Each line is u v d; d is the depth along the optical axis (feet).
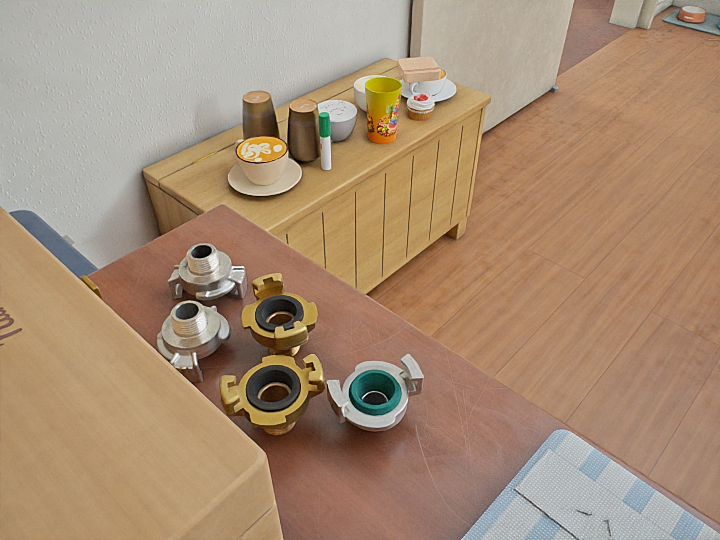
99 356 0.734
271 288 1.280
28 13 3.215
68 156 3.752
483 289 5.432
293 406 1.056
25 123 3.466
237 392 1.078
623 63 9.139
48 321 0.777
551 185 6.679
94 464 0.626
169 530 0.574
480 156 7.132
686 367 4.770
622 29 10.183
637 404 4.506
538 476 0.993
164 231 4.453
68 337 0.756
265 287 1.272
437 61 5.999
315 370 1.074
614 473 1.001
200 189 3.970
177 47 3.968
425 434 1.134
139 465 0.625
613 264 5.690
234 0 4.128
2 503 0.594
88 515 0.585
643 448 4.230
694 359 4.831
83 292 0.817
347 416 1.067
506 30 6.734
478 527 0.932
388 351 1.286
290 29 4.617
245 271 1.416
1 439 0.647
